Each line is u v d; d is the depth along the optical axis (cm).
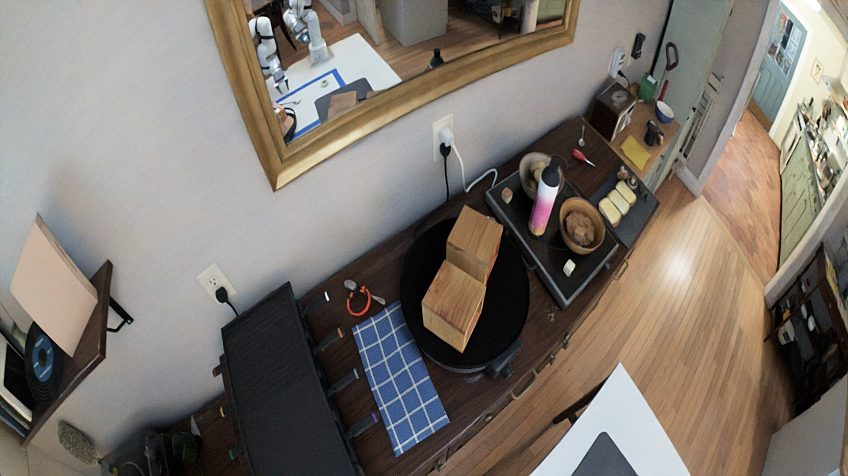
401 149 79.9
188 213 50.2
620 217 91.5
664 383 142.2
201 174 48.6
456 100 81.5
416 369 72.5
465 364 63.9
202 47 37.0
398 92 66.1
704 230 197.4
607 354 157.2
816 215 101.8
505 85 89.5
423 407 67.8
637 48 124.5
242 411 55.5
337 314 80.3
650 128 118.2
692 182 216.0
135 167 36.9
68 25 14.5
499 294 71.9
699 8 108.4
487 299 71.4
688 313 162.7
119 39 24.5
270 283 76.5
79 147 25.1
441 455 81.5
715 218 203.4
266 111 49.3
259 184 59.3
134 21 25.4
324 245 82.0
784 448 72.2
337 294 83.4
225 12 35.1
